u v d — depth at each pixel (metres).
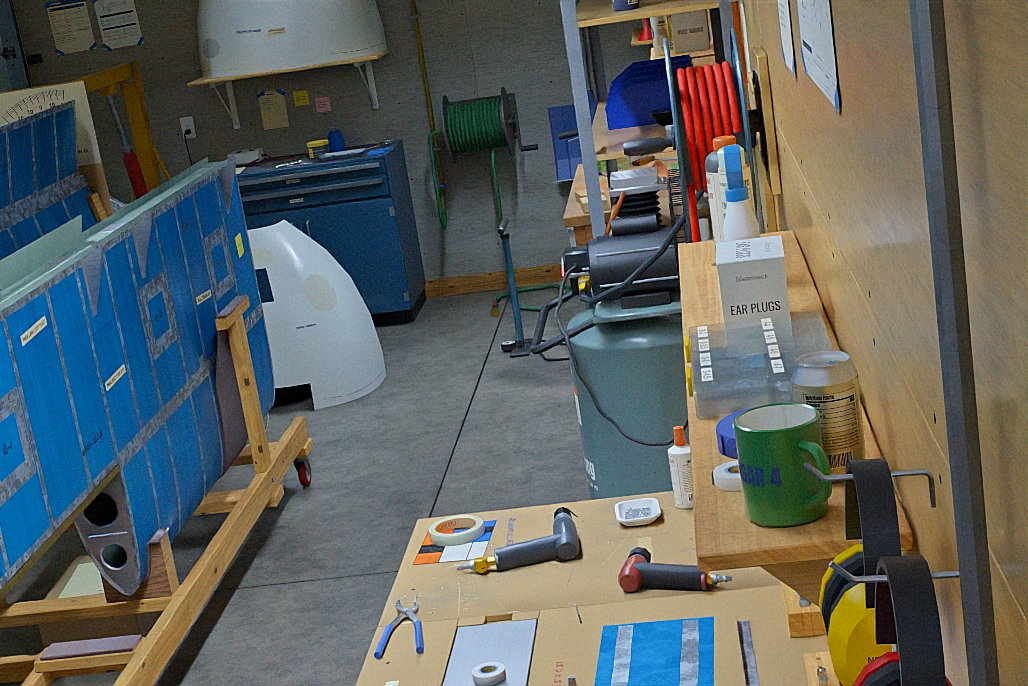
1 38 8.745
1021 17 0.776
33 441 3.945
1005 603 1.039
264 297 8.469
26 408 3.928
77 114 5.979
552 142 8.699
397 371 7.607
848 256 1.852
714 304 2.406
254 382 5.577
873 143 1.462
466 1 8.543
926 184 0.918
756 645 2.387
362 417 6.974
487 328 8.136
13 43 8.746
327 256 7.396
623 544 2.831
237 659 4.788
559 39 8.554
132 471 4.575
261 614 5.084
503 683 2.391
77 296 4.332
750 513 1.573
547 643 2.498
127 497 4.514
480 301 8.722
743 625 2.455
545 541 2.799
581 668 2.400
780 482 1.540
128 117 8.854
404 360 7.780
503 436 6.436
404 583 2.809
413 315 8.506
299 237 7.353
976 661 0.984
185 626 4.586
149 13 8.697
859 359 1.874
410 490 5.987
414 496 5.918
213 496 5.704
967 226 1.006
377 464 6.334
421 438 6.568
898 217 1.346
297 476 6.338
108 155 8.918
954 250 0.920
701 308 2.395
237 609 5.151
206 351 5.374
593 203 4.487
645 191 4.179
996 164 0.885
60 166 5.802
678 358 4.002
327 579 5.279
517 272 8.901
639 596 2.613
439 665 2.480
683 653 2.397
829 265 2.148
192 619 4.651
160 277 5.011
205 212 5.551
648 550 2.788
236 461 6.122
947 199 0.912
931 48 0.891
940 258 0.923
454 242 8.886
